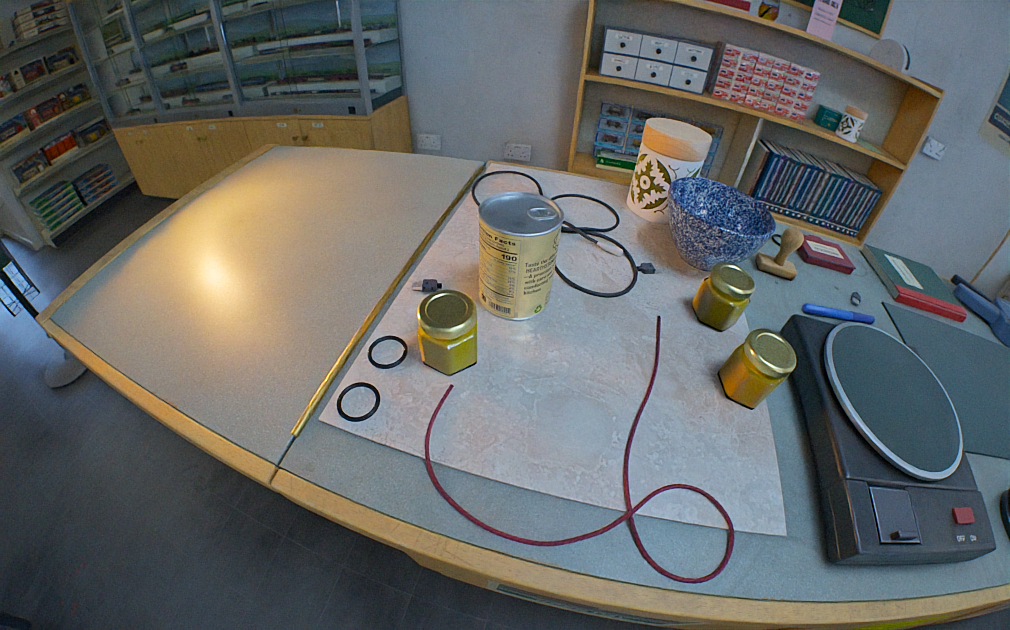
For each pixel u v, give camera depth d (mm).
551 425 305
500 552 234
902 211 1366
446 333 298
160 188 2400
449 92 1802
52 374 1242
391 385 330
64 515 839
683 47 1181
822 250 497
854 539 185
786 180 1373
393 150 1889
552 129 1797
